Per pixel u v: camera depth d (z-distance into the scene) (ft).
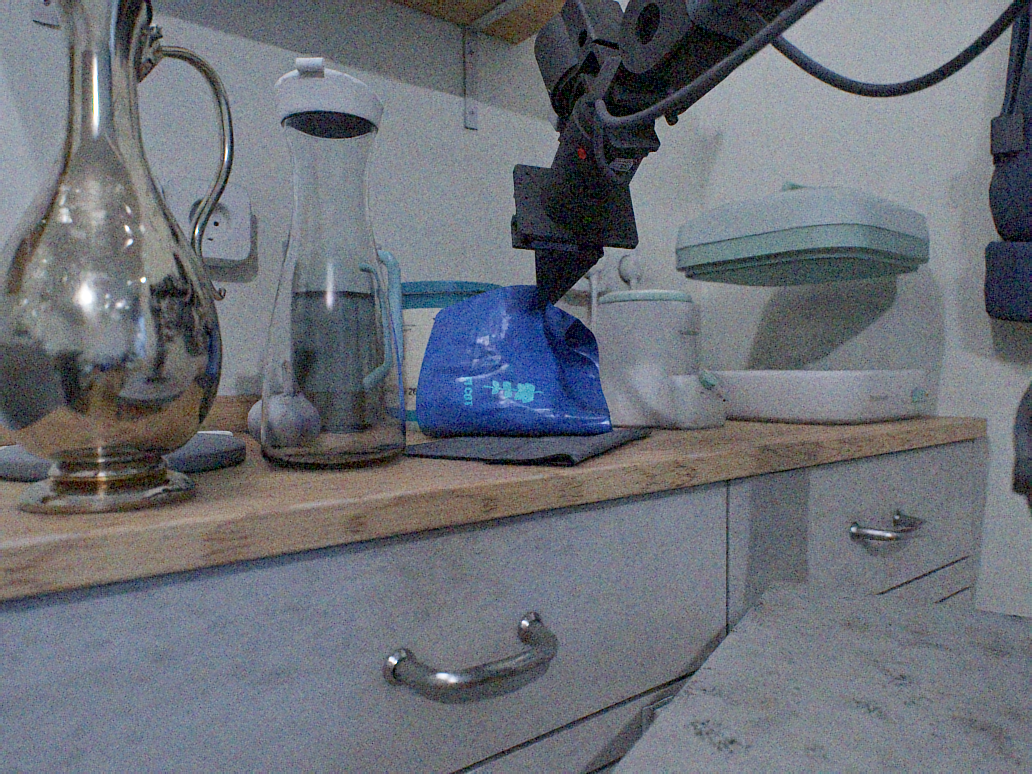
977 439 3.072
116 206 1.109
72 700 1.004
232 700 1.140
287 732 1.197
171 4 2.399
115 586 1.034
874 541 2.476
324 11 2.730
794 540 2.158
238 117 2.541
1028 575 2.938
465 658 1.418
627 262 3.550
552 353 2.238
